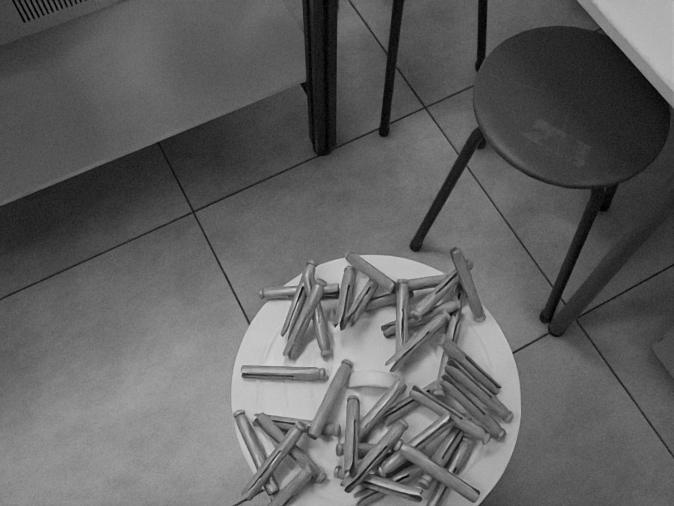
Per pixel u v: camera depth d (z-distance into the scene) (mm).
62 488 1328
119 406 1394
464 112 1697
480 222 1570
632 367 1431
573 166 1104
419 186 1609
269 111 1697
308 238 1552
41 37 1489
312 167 1630
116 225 1564
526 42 1209
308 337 827
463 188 1607
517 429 792
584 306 1303
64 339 1452
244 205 1587
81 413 1388
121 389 1408
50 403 1396
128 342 1450
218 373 1423
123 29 1499
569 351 1444
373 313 839
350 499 755
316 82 1394
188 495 1323
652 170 1629
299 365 812
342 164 1634
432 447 774
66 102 1417
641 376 1423
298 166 1631
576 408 1395
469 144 1203
